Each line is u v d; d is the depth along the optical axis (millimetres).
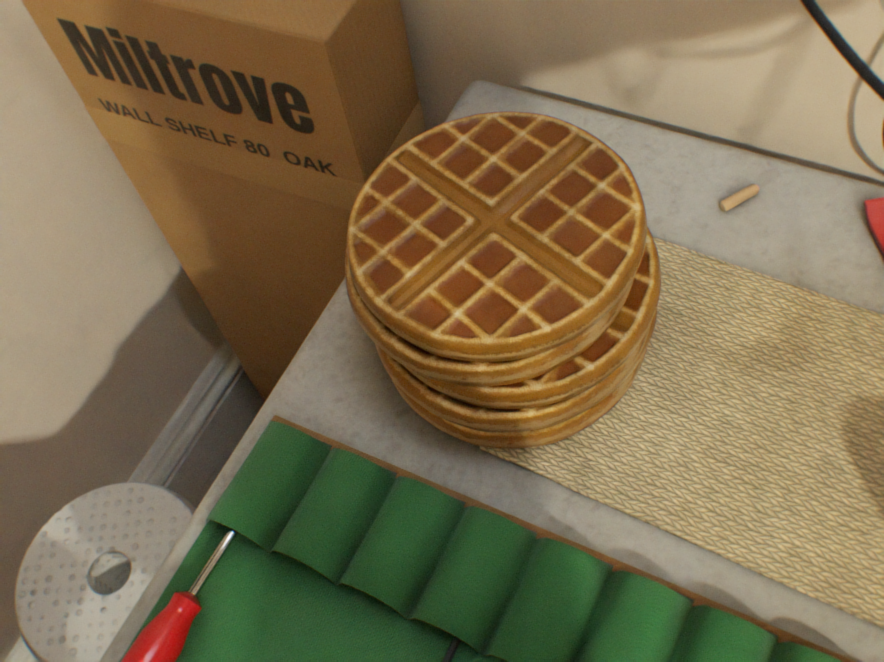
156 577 592
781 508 563
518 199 569
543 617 529
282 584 576
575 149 583
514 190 570
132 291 1140
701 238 673
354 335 666
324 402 641
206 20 701
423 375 551
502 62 799
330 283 975
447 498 579
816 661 503
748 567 550
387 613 559
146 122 863
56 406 1086
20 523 1097
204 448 1366
